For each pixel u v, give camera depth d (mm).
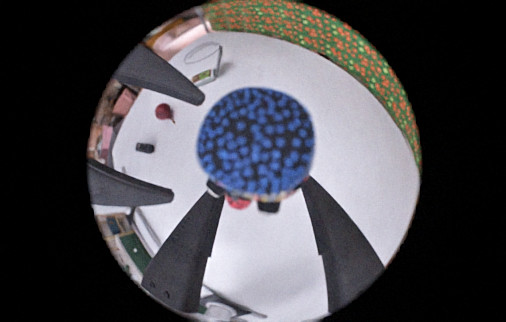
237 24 361
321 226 54
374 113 269
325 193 74
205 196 83
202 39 453
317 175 277
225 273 266
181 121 348
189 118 345
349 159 269
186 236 53
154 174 339
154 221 317
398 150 234
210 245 58
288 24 256
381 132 258
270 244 268
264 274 254
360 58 196
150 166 346
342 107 289
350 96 289
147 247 293
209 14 281
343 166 269
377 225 220
